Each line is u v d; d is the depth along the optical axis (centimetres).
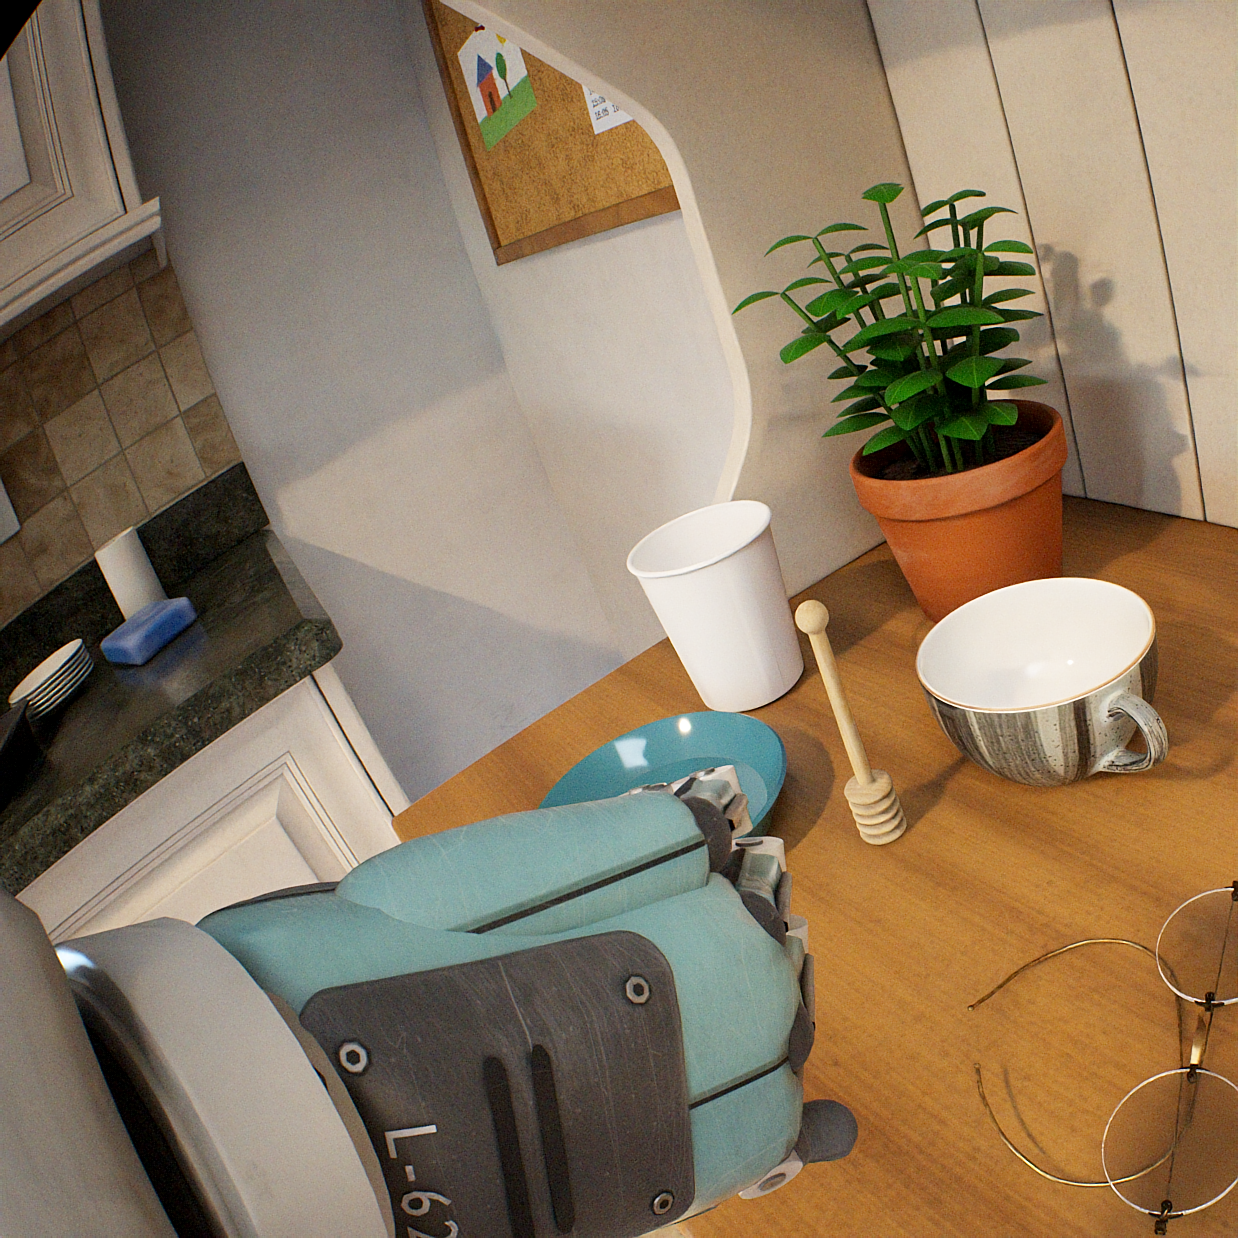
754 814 45.1
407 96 112.2
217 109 92.3
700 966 10.1
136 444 99.2
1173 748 43.2
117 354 93.3
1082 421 62.5
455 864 8.7
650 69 46.5
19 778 66.4
